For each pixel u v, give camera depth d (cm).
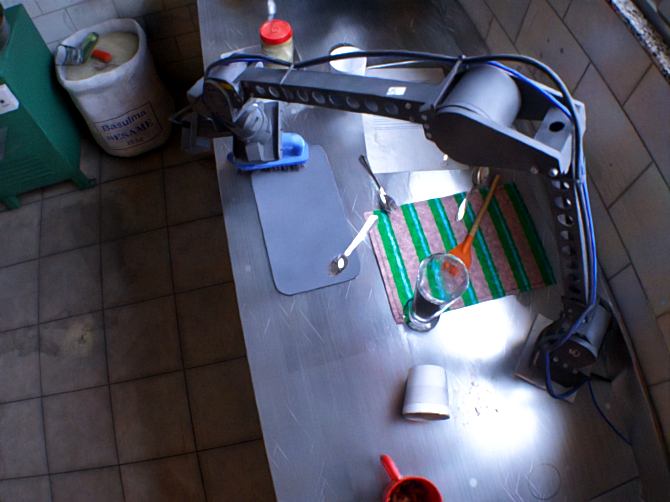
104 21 172.1
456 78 46.8
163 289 176.0
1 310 170.4
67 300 173.1
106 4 165.0
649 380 67.9
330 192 91.6
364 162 94.3
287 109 100.4
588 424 74.6
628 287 70.4
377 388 77.3
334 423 74.9
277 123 81.8
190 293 175.5
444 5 110.1
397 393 77.0
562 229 49.0
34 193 192.8
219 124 76.9
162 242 183.8
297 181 92.5
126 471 148.6
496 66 43.0
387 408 75.9
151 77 174.2
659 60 52.0
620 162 66.1
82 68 164.3
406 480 67.8
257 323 81.3
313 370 78.3
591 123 70.8
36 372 161.1
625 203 67.2
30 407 155.5
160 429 155.1
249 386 162.3
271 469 71.7
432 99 45.9
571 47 69.9
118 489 145.9
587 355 62.1
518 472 71.6
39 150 162.6
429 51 108.8
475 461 72.5
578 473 71.2
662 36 54.2
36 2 151.9
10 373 160.3
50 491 143.7
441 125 43.7
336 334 80.8
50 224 186.5
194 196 192.5
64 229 185.6
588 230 44.8
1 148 141.3
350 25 112.1
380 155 95.7
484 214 90.2
